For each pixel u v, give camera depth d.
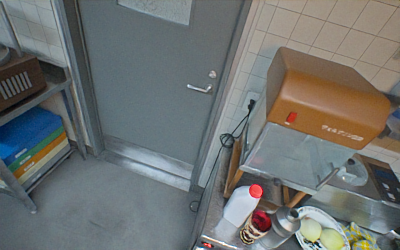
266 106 0.635
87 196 1.552
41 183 1.553
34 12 1.091
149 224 1.496
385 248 0.882
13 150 1.200
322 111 0.530
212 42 1.032
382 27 0.748
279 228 0.682
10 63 0.975
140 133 1.613
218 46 1.037
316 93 0.529
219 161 1.080
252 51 0.920
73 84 1.353
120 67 1.275
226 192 0.873
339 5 0.742
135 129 1.600
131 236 1.414
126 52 1.198
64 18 1.066
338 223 0.912
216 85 1.176
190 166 1.703
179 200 1.683
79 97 1.409
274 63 0.741
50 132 1.424
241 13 0.839
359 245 0.819
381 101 0.522
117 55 1.227
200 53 1.084
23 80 1.037
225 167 1.030
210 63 1.104
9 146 1.214
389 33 0.754
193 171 1.710
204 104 1.280
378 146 1.045
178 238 1.467
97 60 1.288
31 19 1.122
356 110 0.522
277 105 0.553
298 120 0.563
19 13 1.119
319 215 0.870
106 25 1.126
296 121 0.567
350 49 0.817
